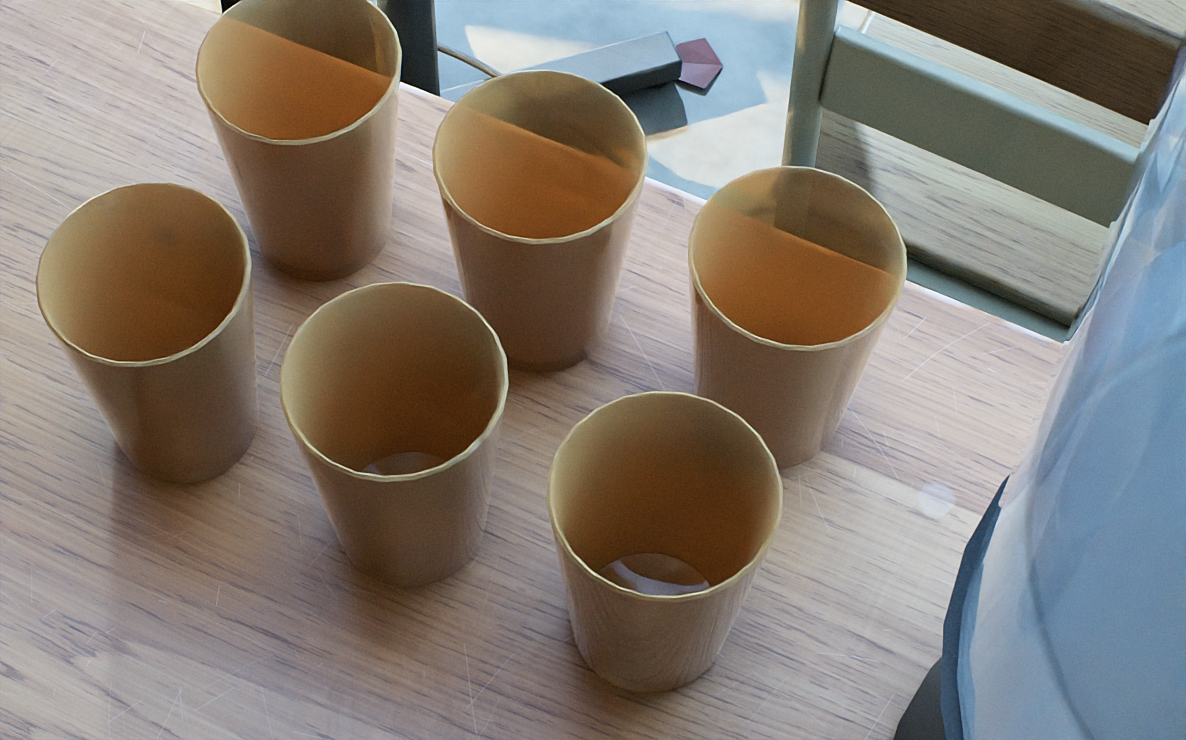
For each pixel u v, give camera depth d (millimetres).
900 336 805
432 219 826
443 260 817
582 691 731
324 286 810
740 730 725
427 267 815
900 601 750
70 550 752
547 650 739
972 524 766
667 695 731
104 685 727
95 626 738
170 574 749
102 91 854
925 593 752
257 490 767
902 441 782
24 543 753
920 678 736
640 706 729
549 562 755
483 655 737
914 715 717
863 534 763
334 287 810
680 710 729
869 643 742
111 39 868
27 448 772
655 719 727
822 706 730
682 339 802
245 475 769
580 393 789
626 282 814
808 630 744
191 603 744
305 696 728
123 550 753
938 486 774
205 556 753
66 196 828
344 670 733
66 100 852
